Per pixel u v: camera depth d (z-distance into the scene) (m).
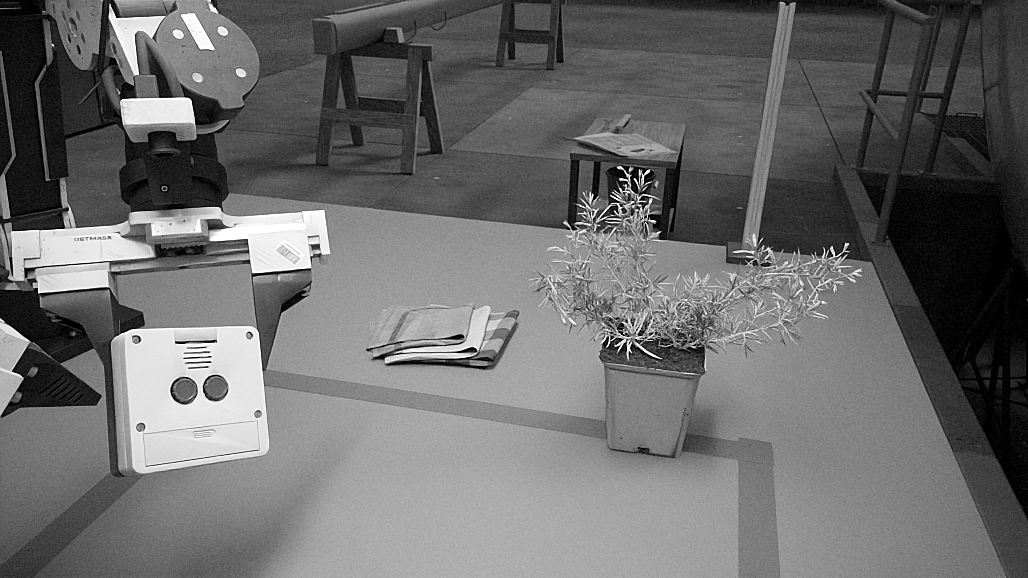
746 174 4.958
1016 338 6.514
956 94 7.568
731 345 0.938
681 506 0.674
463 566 0.605
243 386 0.511
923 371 2.588
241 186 4.479
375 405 0.803
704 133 5.932
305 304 1.009
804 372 0.885
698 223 4.109
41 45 0.749
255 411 0.515
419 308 0.985
